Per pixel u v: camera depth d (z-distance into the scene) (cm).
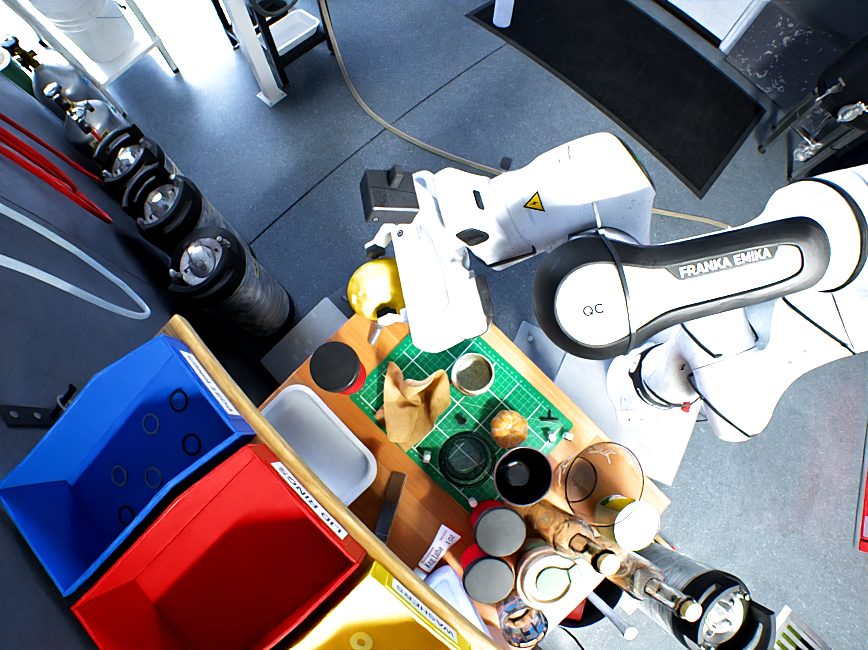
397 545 71.2
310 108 191.6
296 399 75.4
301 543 33.8
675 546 153.6
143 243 151.1
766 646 82.0
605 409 93.5
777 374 51.9
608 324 34.1
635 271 33.0
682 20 211.2
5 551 25.8
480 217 41.9
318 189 182.6
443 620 32.9
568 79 196.3
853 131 149.1
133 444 35.1
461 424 74.2
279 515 34.2
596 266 33.7
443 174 41.9
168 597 32.2
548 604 56.4
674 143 189.9
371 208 37.3
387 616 32.6
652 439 92.2
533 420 75.5
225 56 200.3
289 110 191.5
